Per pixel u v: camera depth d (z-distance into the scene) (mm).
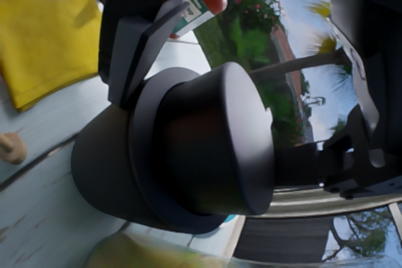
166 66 227
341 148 54
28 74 72
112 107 60
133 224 140
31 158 76
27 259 50
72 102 111
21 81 65
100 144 55
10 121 63
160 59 218
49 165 88
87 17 116
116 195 53
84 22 114
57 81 94
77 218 98
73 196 100
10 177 60
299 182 63
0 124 55
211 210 50
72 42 105
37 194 75
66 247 81
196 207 52
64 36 97
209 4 177
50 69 89
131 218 61
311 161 62
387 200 251
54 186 89
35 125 81
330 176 51
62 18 91
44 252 64
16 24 50
